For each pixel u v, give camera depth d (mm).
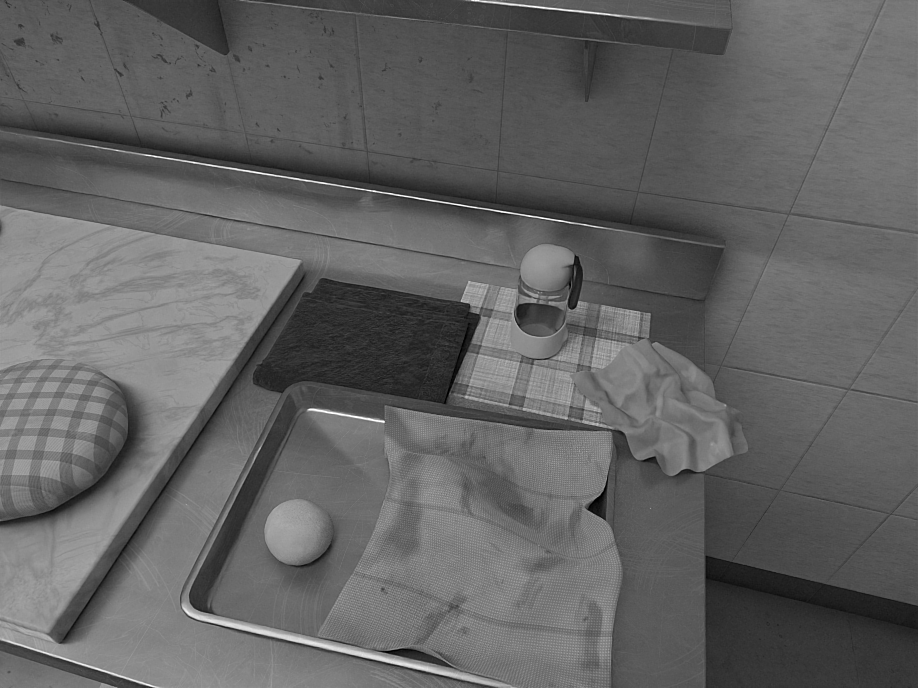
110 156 1071
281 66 925
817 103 780
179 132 1051
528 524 691
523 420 769
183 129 1045
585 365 876
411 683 601
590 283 997
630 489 747
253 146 1033
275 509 673
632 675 608
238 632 631
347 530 706
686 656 621
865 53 732
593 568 630
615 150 885
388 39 859
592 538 678
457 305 944
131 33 949
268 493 736
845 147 807
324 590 660
